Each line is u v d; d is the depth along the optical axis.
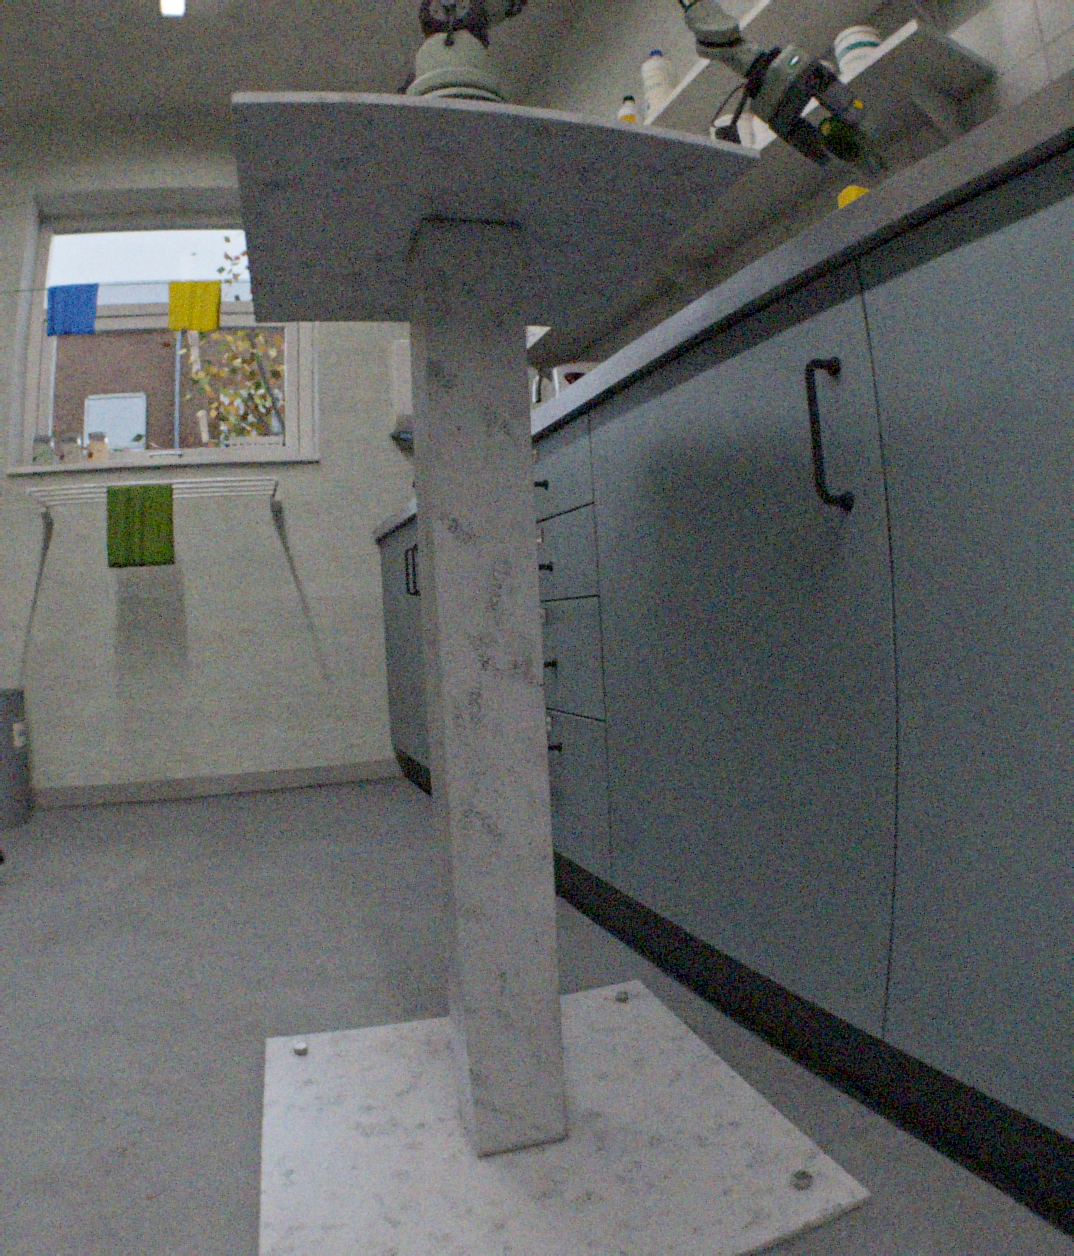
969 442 0.561
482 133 0.560
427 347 0.698
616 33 2.068
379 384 2.911
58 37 1.979
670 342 0.940
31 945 1.244
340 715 2.852
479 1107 0.709
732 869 0.911
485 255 0.713
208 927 1.406
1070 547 0.479
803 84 0.689
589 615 1.253
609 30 2.105
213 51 2.235
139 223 2.726
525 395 0.724
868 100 1.071
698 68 1.395
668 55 1.827
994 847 0.552
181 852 1.932
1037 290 0.476
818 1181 0.608
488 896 0.713
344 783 2.830
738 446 0.860
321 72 2.475
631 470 1.097
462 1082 0.755
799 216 1.455
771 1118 0.727
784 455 0.786
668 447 1.001
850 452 0.694
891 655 0.662
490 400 0.715
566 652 1.346
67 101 2.304
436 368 0.700
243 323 2.913
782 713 0.815
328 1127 0.761
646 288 1.941
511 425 0.720
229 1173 0.678
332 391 2.844
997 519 0.542
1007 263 0.497
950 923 0.593
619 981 1.143
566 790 1.377
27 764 2.417
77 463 2.473
